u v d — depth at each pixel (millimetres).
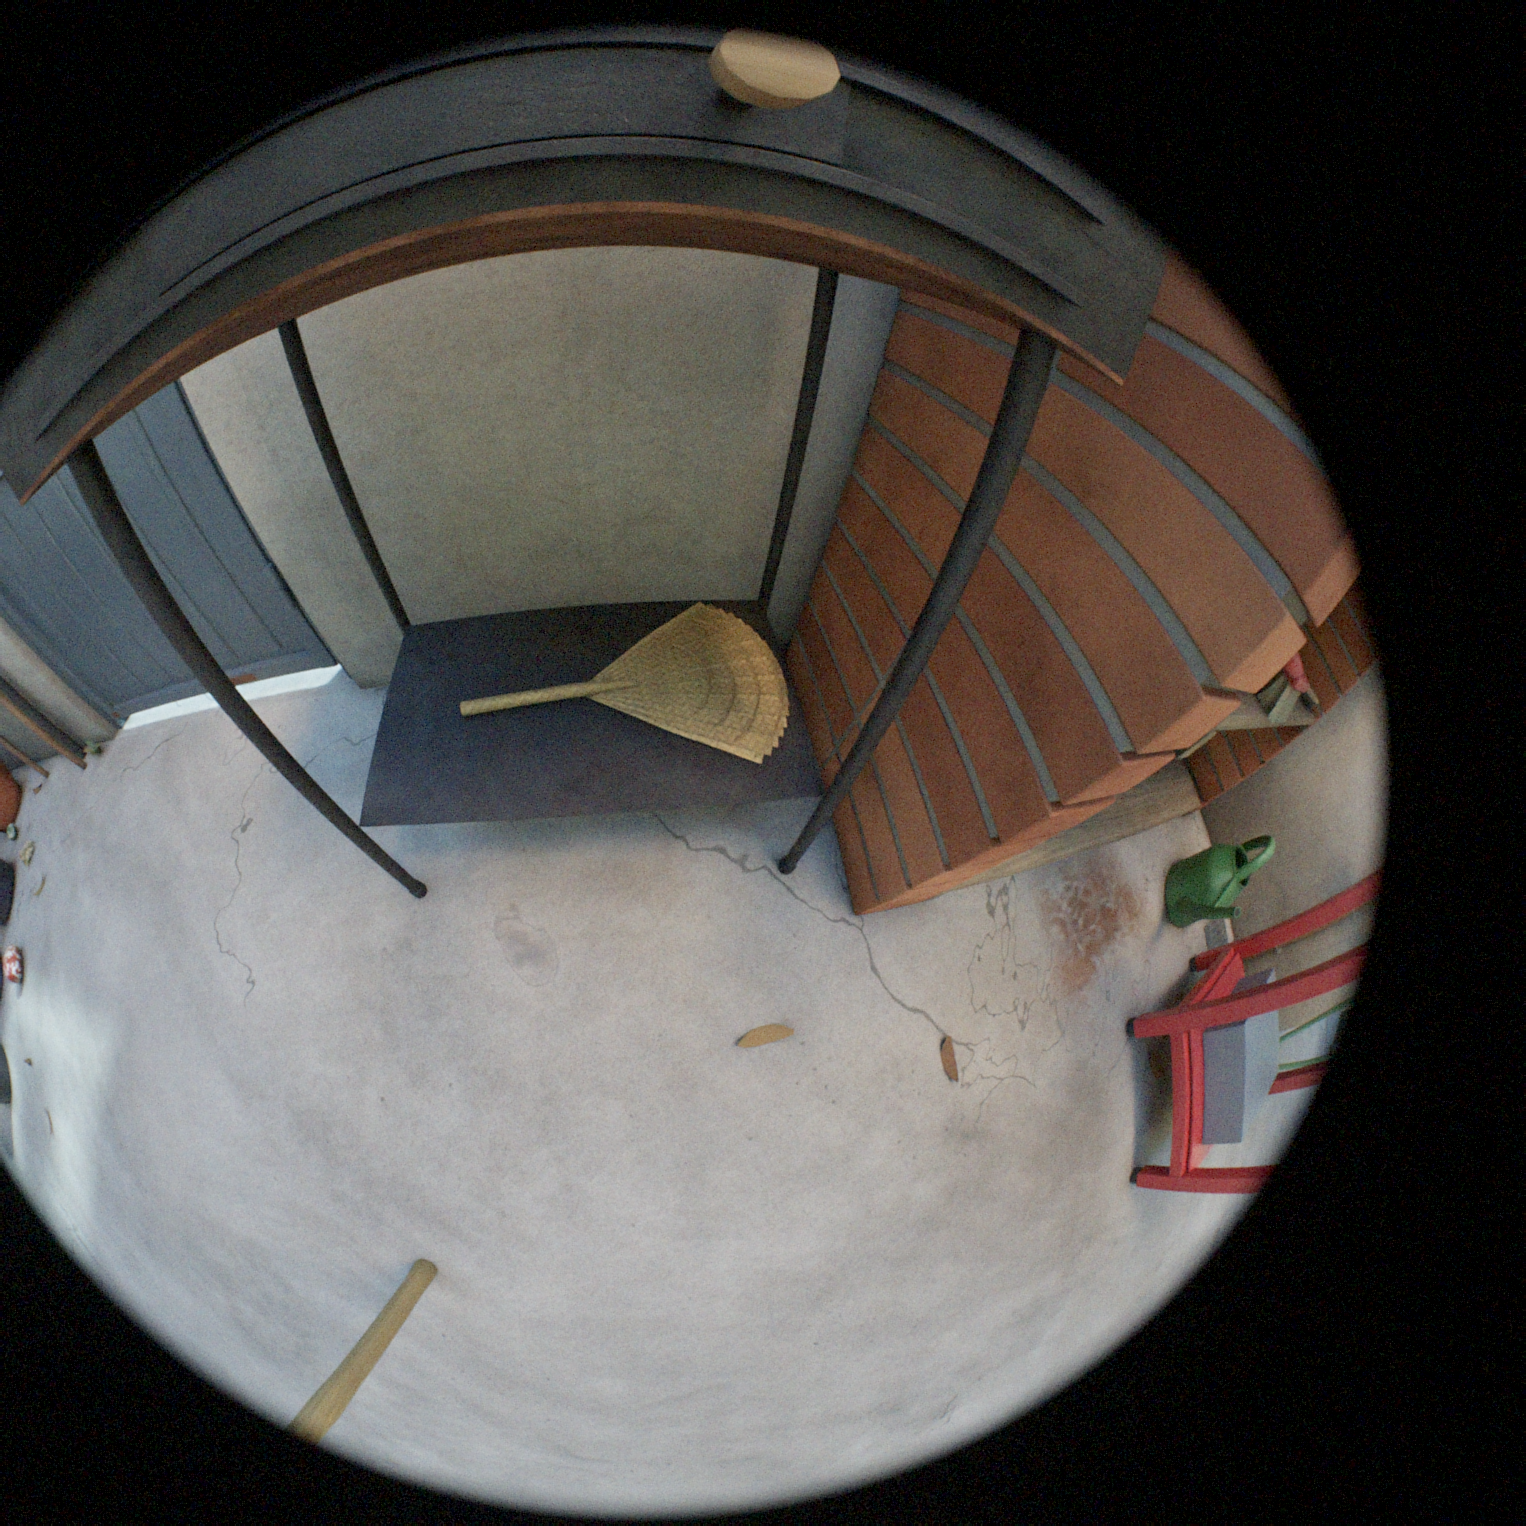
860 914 550
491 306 266
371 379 303
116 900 510
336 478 325
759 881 593
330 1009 488
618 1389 218
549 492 474
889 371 314
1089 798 228
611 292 270
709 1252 354
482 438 398
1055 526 198
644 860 607
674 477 470
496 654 515
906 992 514
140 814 604
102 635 479
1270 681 146
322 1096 426
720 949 551
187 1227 230
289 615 590
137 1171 249
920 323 238
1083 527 175
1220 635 94
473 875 591
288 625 630
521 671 502
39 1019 310
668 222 74
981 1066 450
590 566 582
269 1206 315
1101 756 195
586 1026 504
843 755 584
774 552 489
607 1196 397
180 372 94
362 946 535
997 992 500
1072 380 131
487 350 308
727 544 563
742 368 347
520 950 546
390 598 491
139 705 665
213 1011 455
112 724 686
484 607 624
